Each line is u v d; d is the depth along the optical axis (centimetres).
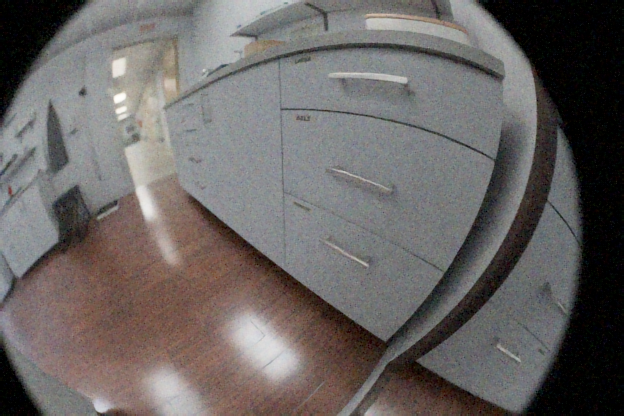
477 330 11.9
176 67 161.0
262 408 43.3
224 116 63.4
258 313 73.8
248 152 62.9
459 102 15.2
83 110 95.2
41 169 75.8
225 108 60.6
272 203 66.1
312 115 38.3
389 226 37.1
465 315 17.4
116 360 47.3
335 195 44.8
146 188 197.8
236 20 86.7
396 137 27.5
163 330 64.3
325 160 42.2
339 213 46.4
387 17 21.6
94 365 40.5
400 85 21.5
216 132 73.2
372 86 25.3
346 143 36.0
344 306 61.3
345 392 46.1
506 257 10.9
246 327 68.6
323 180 45.5
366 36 18.1
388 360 44.3
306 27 64.6
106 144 142.8
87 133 114.8
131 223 133.5
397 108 24.4
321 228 53.7
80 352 41.8
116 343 53.8
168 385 45.6
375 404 25.9
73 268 86.6
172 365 52.6
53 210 98.5
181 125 103.2
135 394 38.3
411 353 28.6
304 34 68.7
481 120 13.6
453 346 15.7
